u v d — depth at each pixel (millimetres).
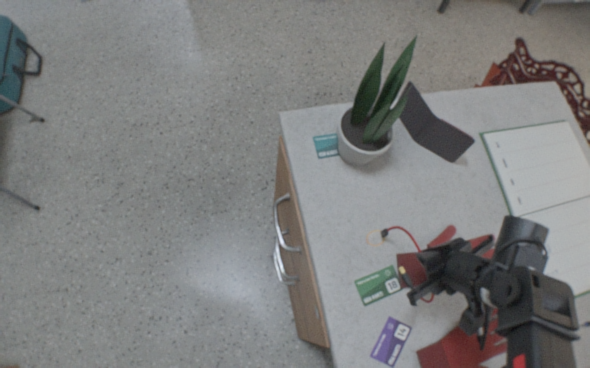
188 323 1351
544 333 289
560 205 733
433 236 717
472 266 445
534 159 772
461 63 1818
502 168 761
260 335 1344
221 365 1301
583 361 624
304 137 786
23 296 1353
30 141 1602
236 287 1405
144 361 1294
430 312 665
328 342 706
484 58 1842
